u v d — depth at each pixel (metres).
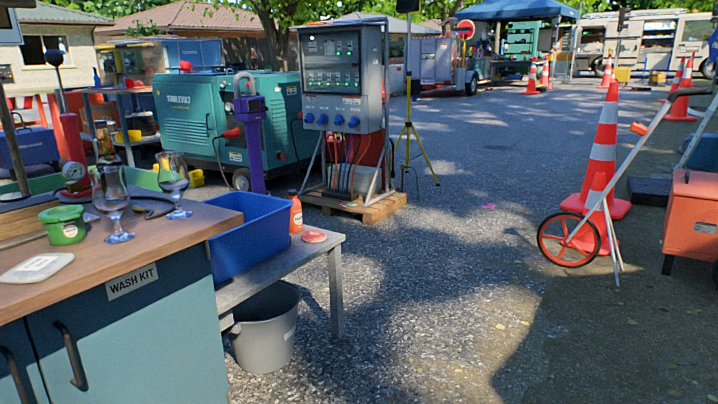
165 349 1.123
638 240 2.732
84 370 0.959
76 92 5.388
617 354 1.733
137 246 0.903
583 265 2.369
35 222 0.979
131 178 2.401
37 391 0.887
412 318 1.996
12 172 4.442
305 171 4.376
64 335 0.876
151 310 1.072
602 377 1.616
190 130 3.977
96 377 0.984
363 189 3.382
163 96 4.064
